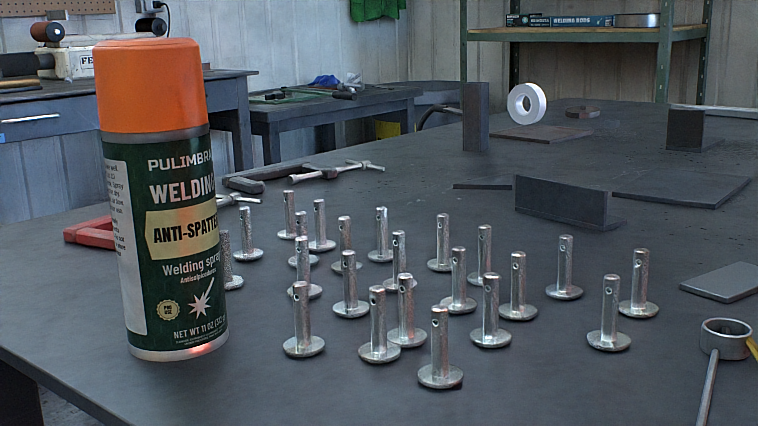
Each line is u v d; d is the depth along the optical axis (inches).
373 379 17.61
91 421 83.20
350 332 20.21
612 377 17.34
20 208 108.05
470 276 23.59
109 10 112.63
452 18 158.08
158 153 17.52
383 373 17.89
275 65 139.65
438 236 24.56
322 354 18.97
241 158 100.74
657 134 47.99
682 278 23.30
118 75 17.07
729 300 21.23
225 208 33.38
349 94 108.32
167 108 17.39
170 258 18.20
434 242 27.63
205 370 18.33
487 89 44.03
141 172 17.58
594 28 121.50
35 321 21.63
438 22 160.62
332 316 21.29
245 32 133.48
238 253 26.58
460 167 40.19
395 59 165.52
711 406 15.98
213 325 19.29
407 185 36.55
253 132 112.62
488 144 45.07
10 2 101.85
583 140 46.77
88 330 20.89
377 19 159.12
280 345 19.56
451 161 41.80
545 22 134.87
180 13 123.11
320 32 146.93
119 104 17.25
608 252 25.92
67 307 22.59
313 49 146.22
